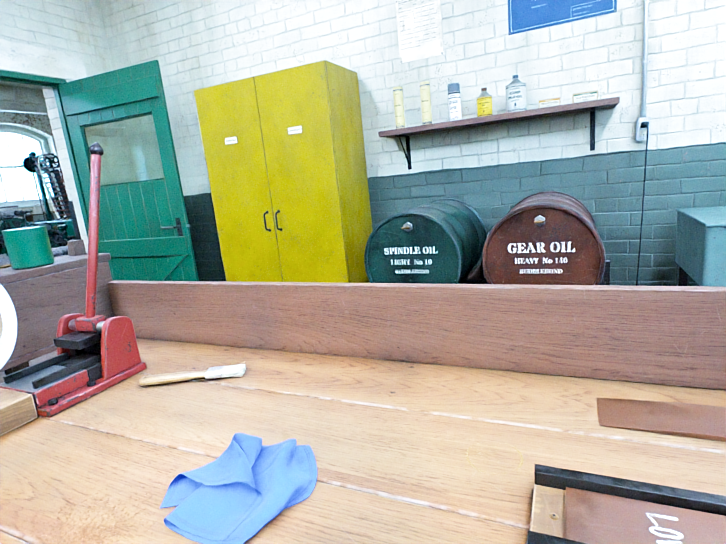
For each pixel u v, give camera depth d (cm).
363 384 76.2
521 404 65.0
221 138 269.0
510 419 61.5
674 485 46.5
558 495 44.4
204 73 315.6
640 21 208.9
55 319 104.1
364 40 263.8
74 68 321.7
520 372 74.8
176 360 96.0
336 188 245.3
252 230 275.7
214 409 72.7
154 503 51.9
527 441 56.3
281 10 280.8
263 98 250.8
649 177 221.8
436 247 197.8
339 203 246.9
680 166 215.6
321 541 44.0
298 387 77.5
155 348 105.0
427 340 80.3
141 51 334.0
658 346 65.2
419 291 78.7
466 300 75.5
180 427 68.2
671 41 206.0
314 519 46.9
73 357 91.0
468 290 75.0
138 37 332.1
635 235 230.1
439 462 54.0
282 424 66.1
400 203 278.4
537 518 41.8
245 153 264.5
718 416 56.3
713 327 61.8
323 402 71.4
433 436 59.3
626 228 231.0
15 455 65.1
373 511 47.2
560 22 221.6
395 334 82.7
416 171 269.4
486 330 75.3
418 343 81.1
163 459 60.3
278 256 272.2
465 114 250.3
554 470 45.6
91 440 67.1
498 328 74.4
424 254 200.9
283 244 268.6
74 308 108.1
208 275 359.4
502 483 49.4
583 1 215.8
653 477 48.0
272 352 95.0
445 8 241.8
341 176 248.7
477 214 252.5
